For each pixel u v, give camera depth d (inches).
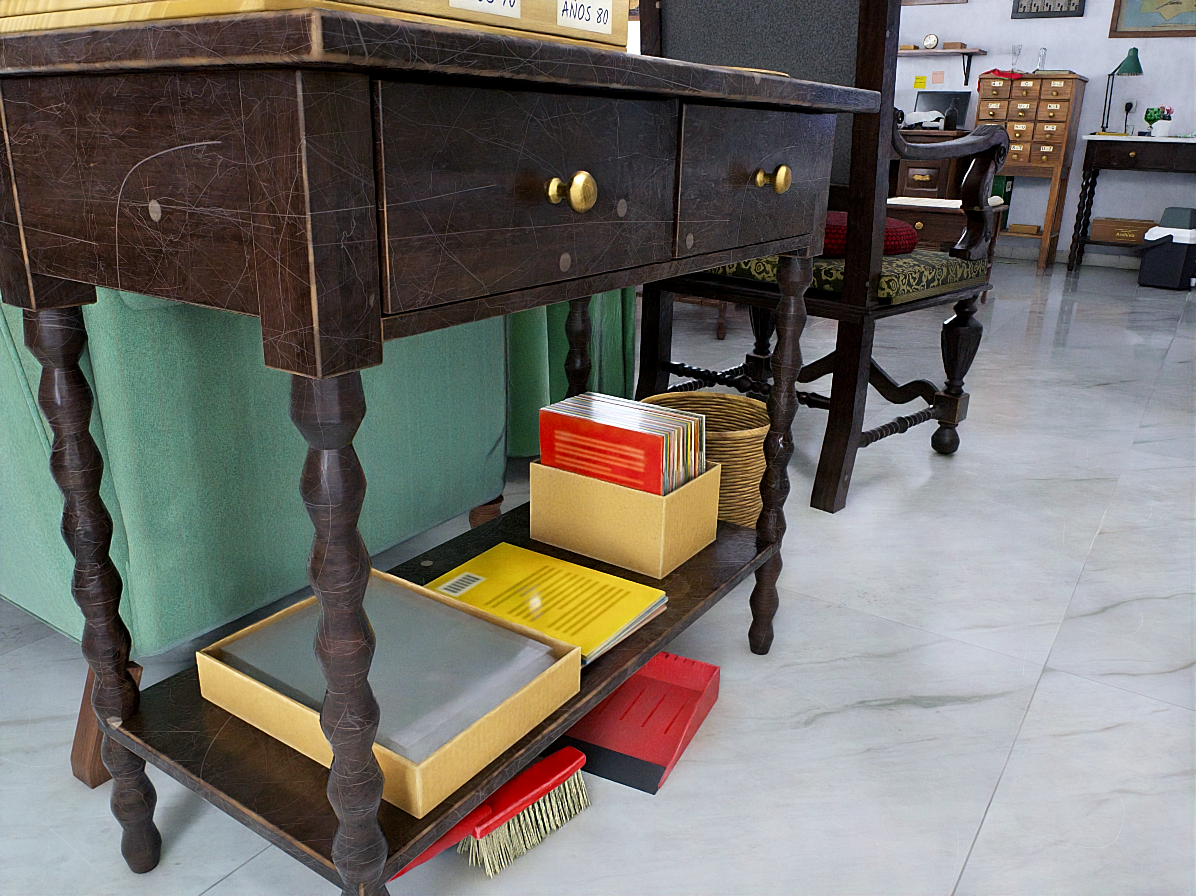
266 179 20.45
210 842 37.69
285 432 44.40
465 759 30.72
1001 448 88.64
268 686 35.81
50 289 28.23
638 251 31.22
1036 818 40.16
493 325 56.11
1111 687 50.01
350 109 20.36
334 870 27.32
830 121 43.37
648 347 83.24
